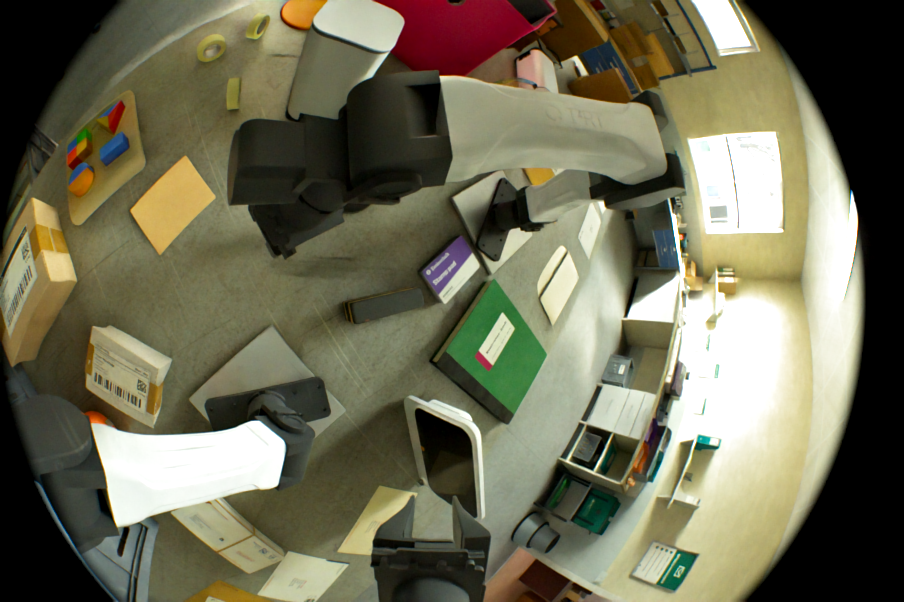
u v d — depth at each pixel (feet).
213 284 1.050
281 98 1.119
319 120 0.510
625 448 7.433
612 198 0.751
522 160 0.561
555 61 2.688
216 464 0.502
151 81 0.614
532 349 2.183
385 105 0.442
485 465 5.819
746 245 6.513
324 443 1.374
